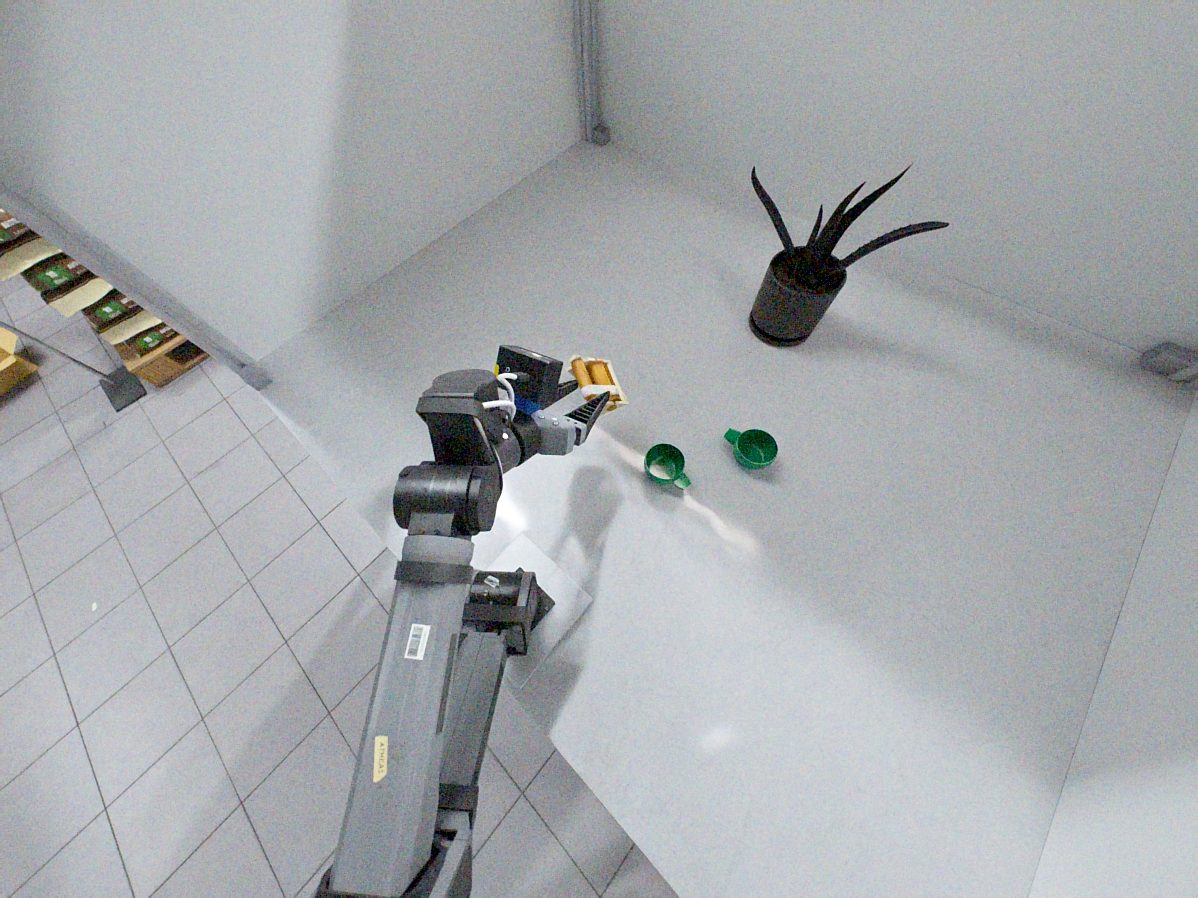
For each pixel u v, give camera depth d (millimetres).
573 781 1170
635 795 507
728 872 470
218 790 1224
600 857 1092
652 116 1060
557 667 577
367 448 770
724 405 756
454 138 934
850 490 664
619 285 922
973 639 557
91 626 1480
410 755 254
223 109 642
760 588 606
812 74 785
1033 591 579
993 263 796
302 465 1726
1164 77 547
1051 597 574
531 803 1155
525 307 912
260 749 1264
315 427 801
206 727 1304
